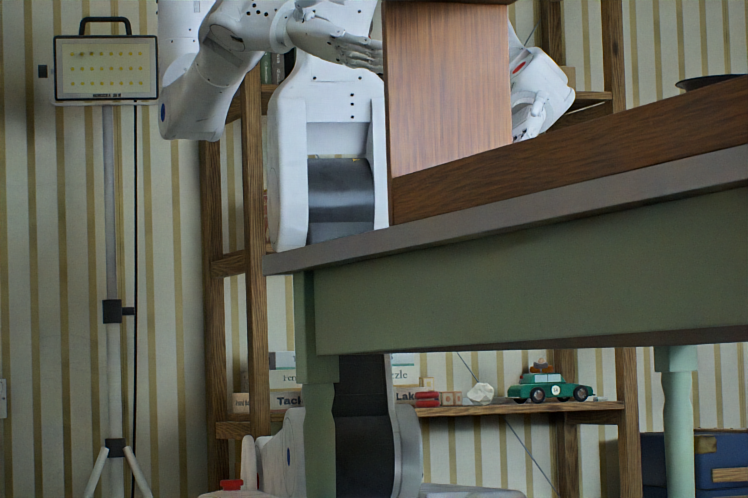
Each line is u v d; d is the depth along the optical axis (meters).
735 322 1.829
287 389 4.416
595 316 2.088
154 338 4.602
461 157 2.547
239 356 4.667
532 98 3.223
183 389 4.617
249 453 3.513
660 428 5.022
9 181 4.514
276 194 3.321
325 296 2.871
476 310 2.373
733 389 5.099
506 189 2.195
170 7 3.280
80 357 4.541
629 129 1.931
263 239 4.309
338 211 3.302
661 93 5.087
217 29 2.938
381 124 3.319
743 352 5.116
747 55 5.179
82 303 4.551
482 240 2.355
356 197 3.307
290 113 3.291
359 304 2.741
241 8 2.921
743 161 1.722
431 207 2.395
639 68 5.071
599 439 4.963
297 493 3.191
